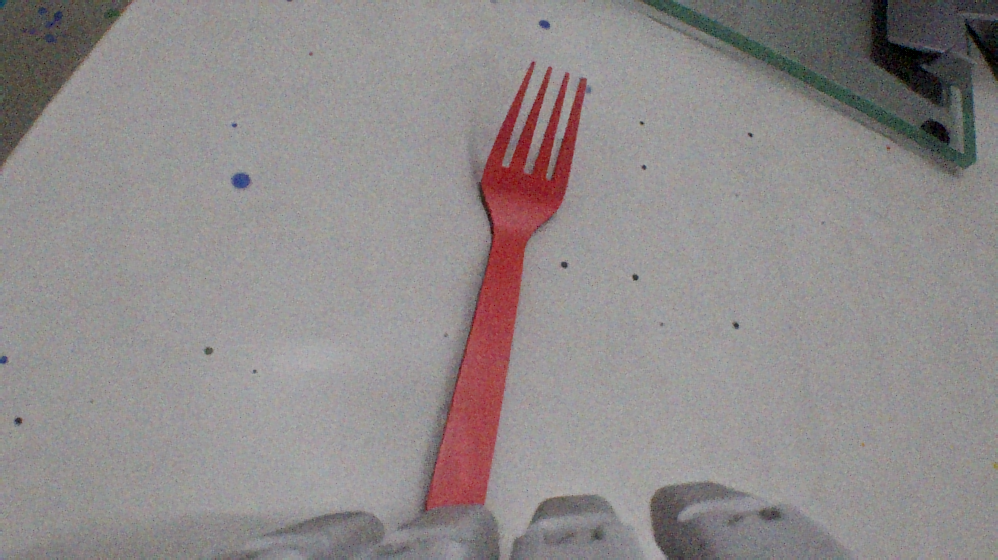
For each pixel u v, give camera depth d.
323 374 0.179
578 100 0.205
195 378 0.170
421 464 0.177
